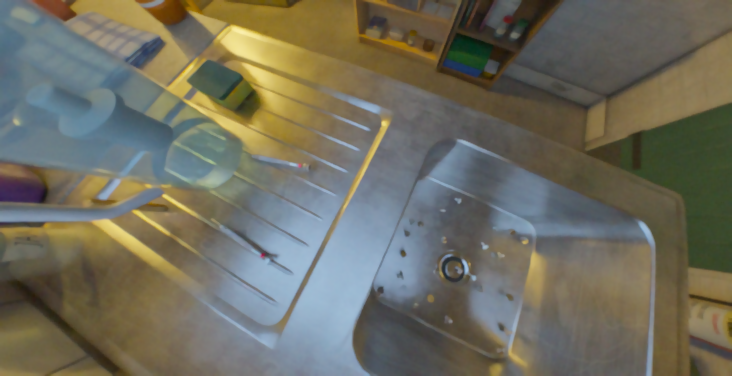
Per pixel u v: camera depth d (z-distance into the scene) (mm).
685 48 861
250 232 232
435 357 255
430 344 282
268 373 184
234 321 198
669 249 213
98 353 192
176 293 206
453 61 1297
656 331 189
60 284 209
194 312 200
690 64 846
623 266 234
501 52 1286
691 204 675
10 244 172
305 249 226
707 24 767
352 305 202
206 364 186
